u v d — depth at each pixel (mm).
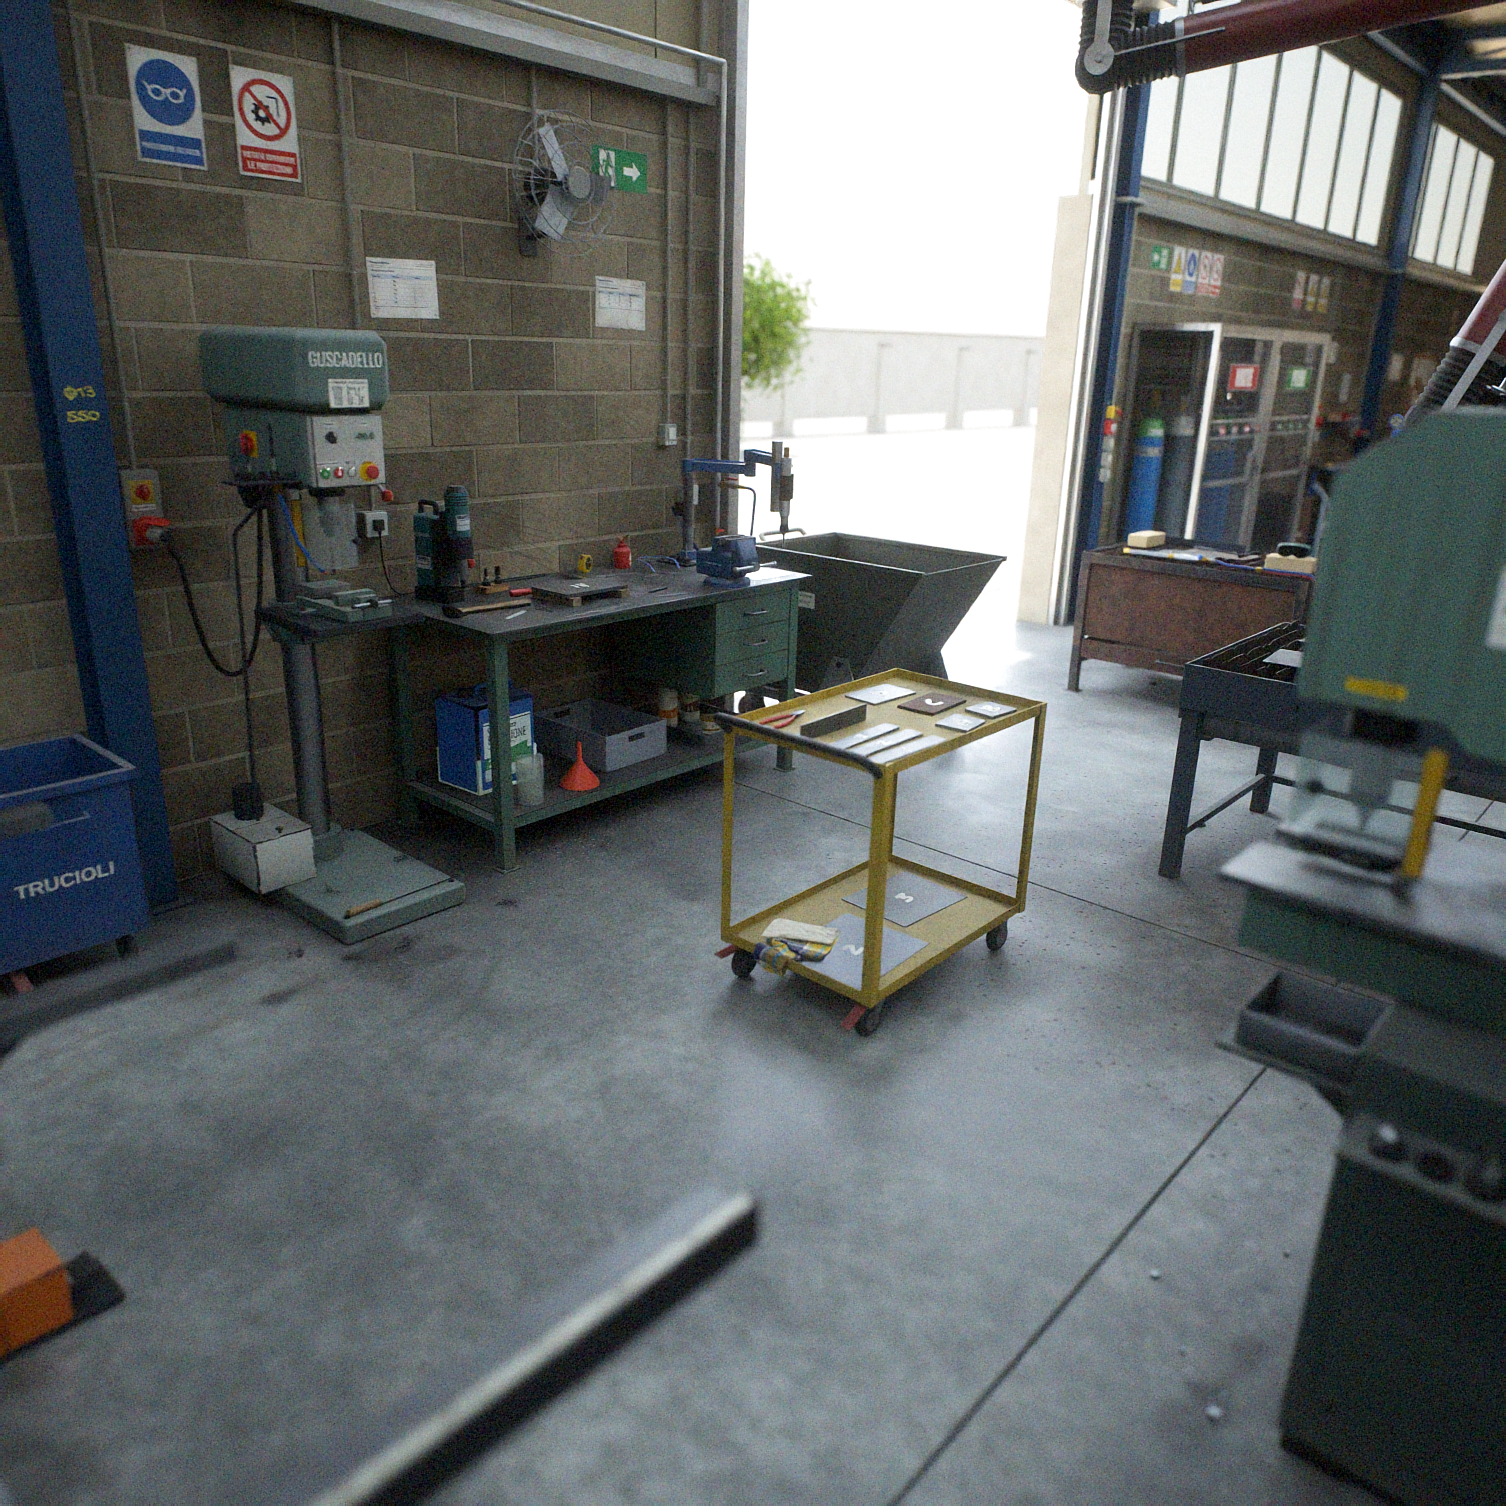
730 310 5190
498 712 3973
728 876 3383
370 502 4190
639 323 4952
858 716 3336
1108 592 6419
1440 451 1704
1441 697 1774
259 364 3318
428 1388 1088
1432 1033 1818
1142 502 8548
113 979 1762
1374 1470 1910
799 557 5375
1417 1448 1848
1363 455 1773
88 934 3312
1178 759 4153
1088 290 7638
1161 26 3571
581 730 4663
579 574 4874
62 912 3245
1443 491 1713
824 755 3042
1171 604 6200
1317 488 11213
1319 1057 2024
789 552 5407
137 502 3554
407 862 4041
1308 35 3452
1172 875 4266
